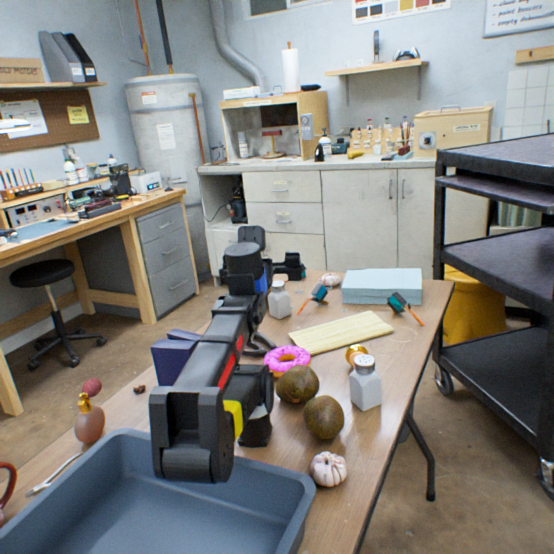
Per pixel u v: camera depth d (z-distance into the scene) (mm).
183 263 3258
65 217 2641
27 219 2554
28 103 2870
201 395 544
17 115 2815
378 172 2682
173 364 957
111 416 955
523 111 2793
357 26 3024
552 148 1563
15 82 2627
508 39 2704
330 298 1384
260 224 3169
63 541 686
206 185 3355
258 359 1104
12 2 2774
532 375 1853
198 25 3504
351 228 2884
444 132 2488
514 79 2753
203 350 638
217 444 542
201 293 3480
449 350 2075
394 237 2783
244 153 3255
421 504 1577
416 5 2836
